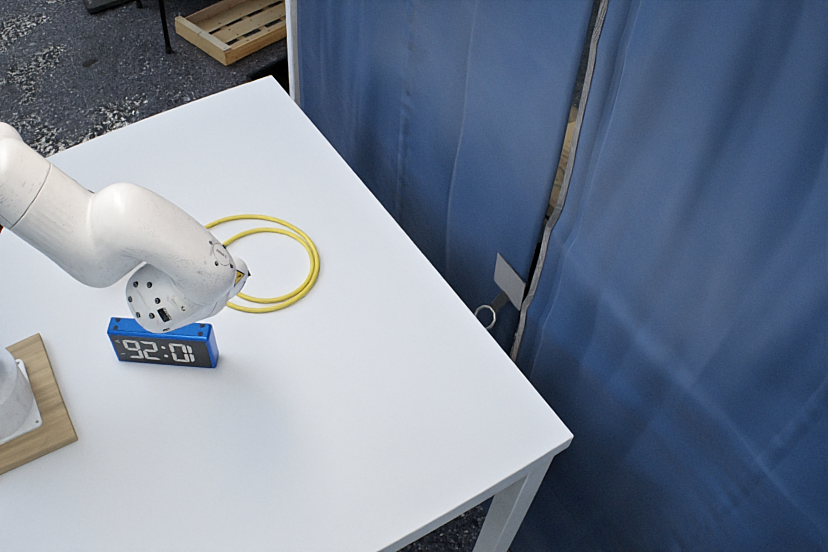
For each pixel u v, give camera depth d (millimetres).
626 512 1244
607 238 1010
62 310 1147
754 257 777
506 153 1167
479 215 1318
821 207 675
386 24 1332
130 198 697
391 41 1338
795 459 809
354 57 1493
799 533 832
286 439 1030
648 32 784
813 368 742
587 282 1080
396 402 1078
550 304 1204
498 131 1157
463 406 1079
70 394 1050
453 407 1077
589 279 1073
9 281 1178
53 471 967
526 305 1252
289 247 1257
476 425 1060
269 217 1288
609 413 1171
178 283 749
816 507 798
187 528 934
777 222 732
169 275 735
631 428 1142
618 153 921
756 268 780
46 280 1184
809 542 818
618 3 805
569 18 915
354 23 1433
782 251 739
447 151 1316
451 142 1292
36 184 655
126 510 942
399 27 1291
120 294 1175
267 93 1526
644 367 1030
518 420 1068
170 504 954
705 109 753
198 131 1440
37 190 656
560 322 1191
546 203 1130
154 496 959
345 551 930
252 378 1090
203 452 1008
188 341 1043
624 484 1219
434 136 1338
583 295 1103
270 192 1338
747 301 808
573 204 1055
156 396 1060
